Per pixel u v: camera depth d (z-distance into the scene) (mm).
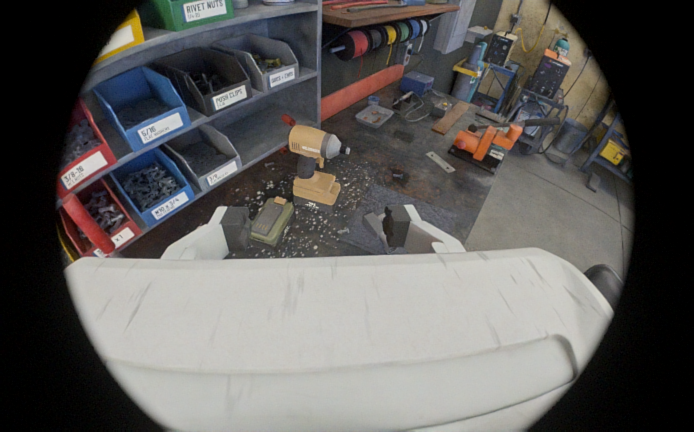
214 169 510
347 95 1084
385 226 138
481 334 66
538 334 65
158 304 67
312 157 603
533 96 2293
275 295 73
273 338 63
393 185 809
